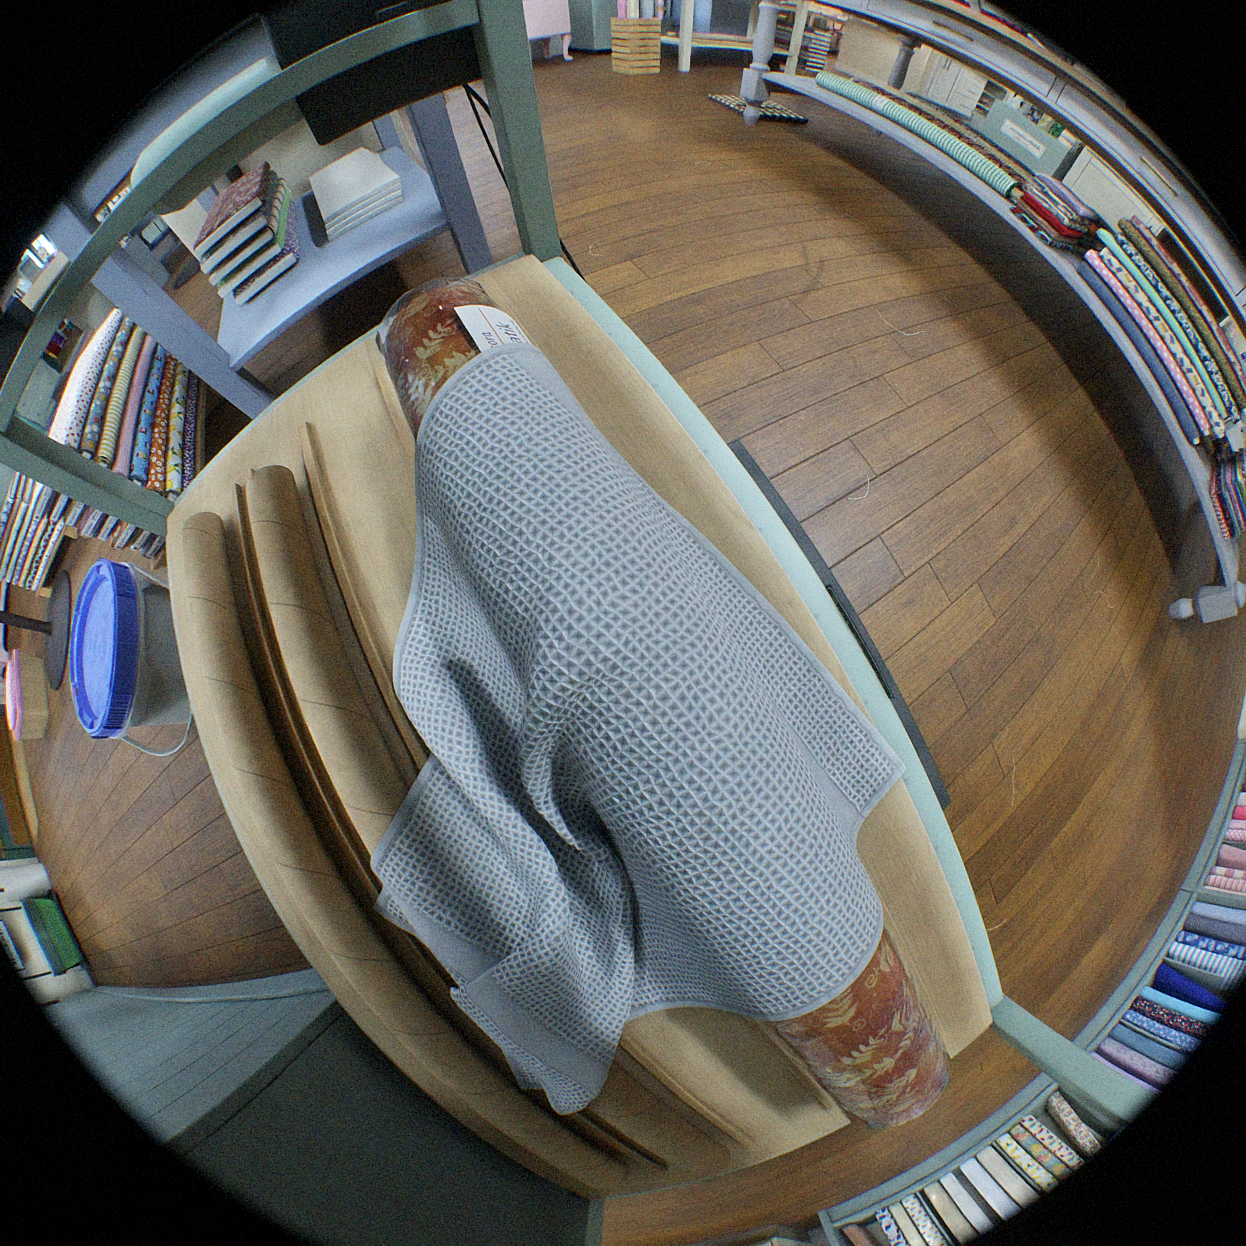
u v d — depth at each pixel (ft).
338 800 1.038
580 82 3.387
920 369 2.219
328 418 1.242
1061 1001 1.393
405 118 3.395
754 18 2.465
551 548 0.719
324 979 0.975
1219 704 1.739
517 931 0.901
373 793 0.888
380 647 1.110
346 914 0.866
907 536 2.026
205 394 2.014
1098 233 0.988
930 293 2.372
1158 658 1.878
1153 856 1.561
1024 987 1.500
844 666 1.160
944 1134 1.144
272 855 0.838
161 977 1.394
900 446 2.114
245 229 1.104
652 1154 0.781
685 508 1.166
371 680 1.096
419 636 1.059
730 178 2.603
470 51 0.443
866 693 1.147
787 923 0.617
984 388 2.215
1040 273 2.626
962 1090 1.306
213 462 1.293
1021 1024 0.704
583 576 0.707
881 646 1.936
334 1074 0.717
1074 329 2.462
